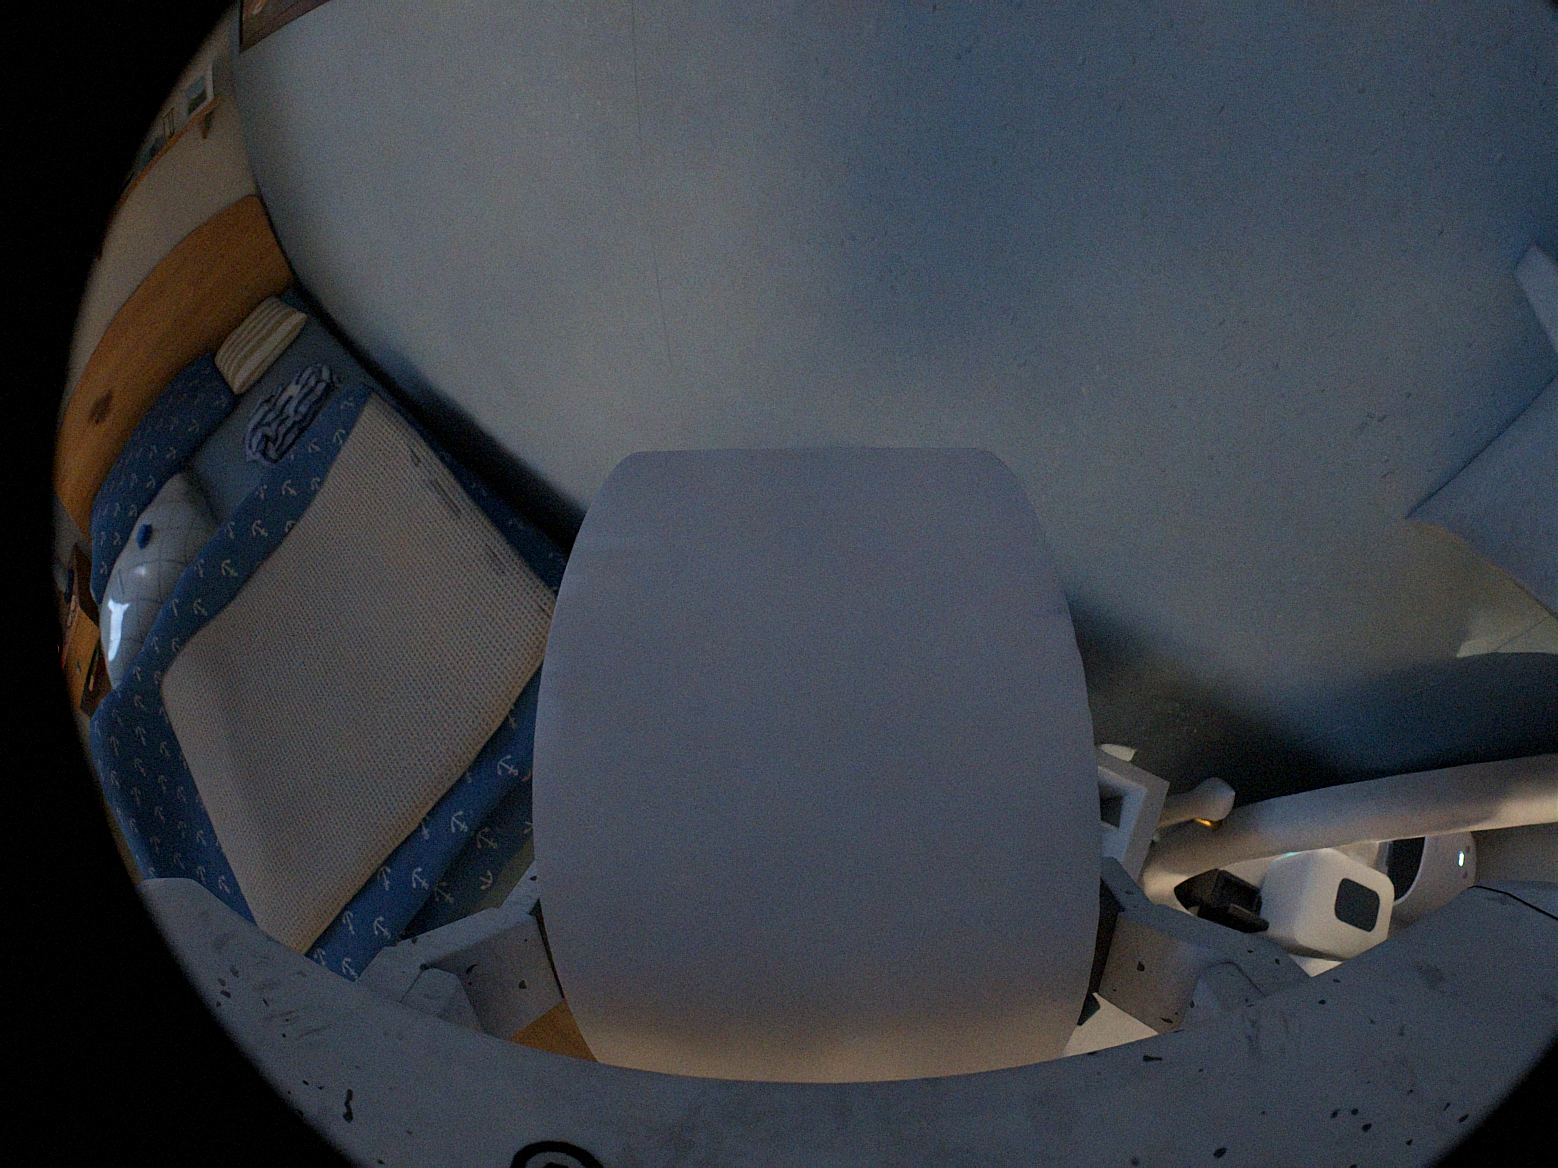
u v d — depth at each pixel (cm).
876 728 6.6
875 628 7.2
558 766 5.9
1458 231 12.4
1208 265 19.0
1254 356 20.4
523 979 6.0
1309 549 24.9
